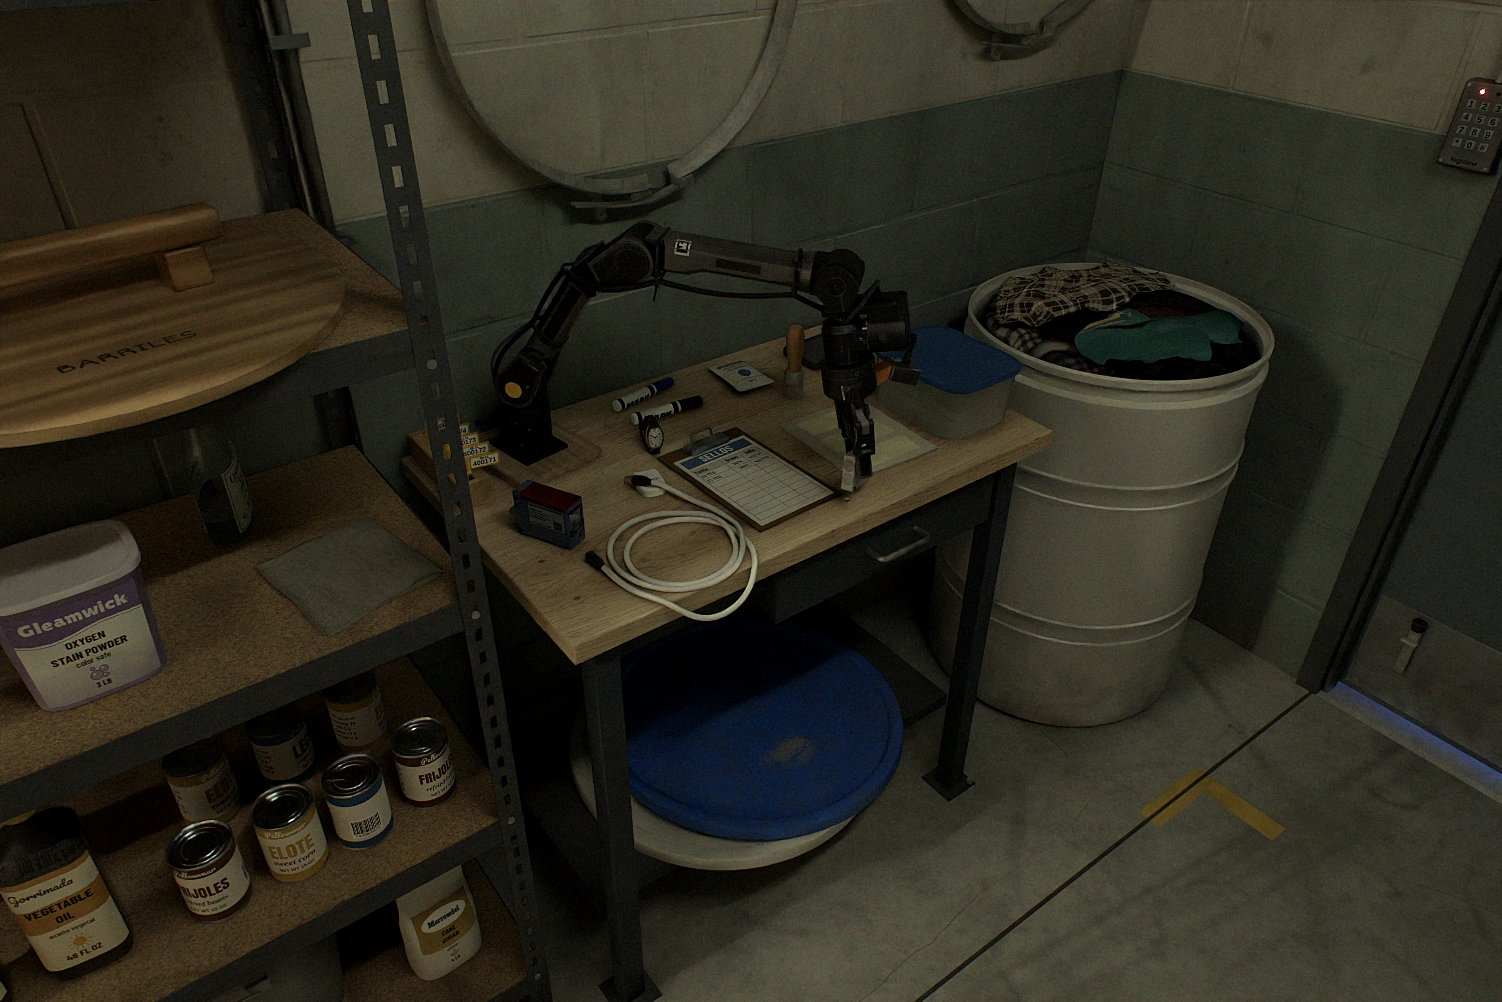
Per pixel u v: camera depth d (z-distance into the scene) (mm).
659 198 1704
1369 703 2418
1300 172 2098
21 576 1077
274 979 1461
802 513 1535
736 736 1981
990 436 1726
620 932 1689
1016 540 2133
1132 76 2316
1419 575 2231
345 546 1359
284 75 1335
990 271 2372
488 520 1514
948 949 1895
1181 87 2236
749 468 1627
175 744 1137
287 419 1537
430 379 1122
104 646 1114
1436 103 1876
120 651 1128
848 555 1597
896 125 2001
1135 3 2260
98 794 1540
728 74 1727
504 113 1528
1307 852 2079
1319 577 2352
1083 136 2356
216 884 1335
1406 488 2147
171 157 1301
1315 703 2421
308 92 1361
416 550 1368
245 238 1242
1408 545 2228
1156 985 1843
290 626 1242
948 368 1711
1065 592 2137
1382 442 2144
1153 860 2059
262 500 1462
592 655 1318
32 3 790
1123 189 2424
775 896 1982
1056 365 1909
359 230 1477
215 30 1270
